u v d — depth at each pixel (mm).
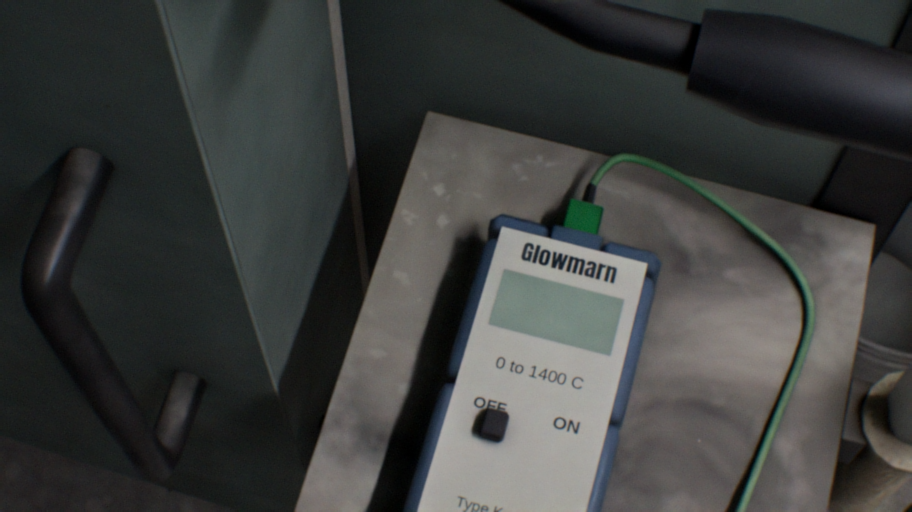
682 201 645
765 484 586
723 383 607
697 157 643
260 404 695
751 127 608
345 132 690
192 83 435
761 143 617
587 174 651
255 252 567
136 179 495
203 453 816
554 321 581
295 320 675
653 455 592
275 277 612
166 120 448
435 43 620
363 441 594
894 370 1395
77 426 851
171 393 678
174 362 674
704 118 613
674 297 624
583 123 645
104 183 486
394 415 599
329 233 703
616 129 642
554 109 641
